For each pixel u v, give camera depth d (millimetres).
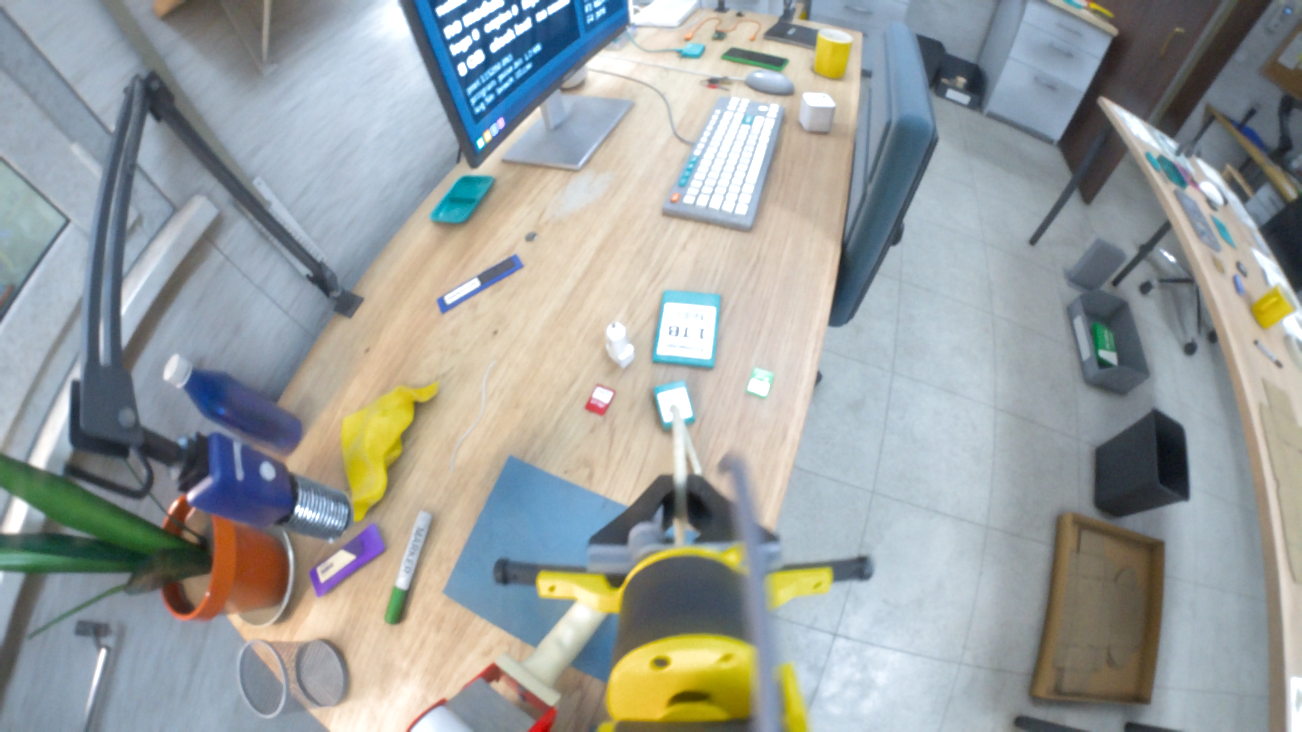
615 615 372
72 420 99
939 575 948
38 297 179
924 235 1505
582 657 355
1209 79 963
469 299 570
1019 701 721
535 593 387
